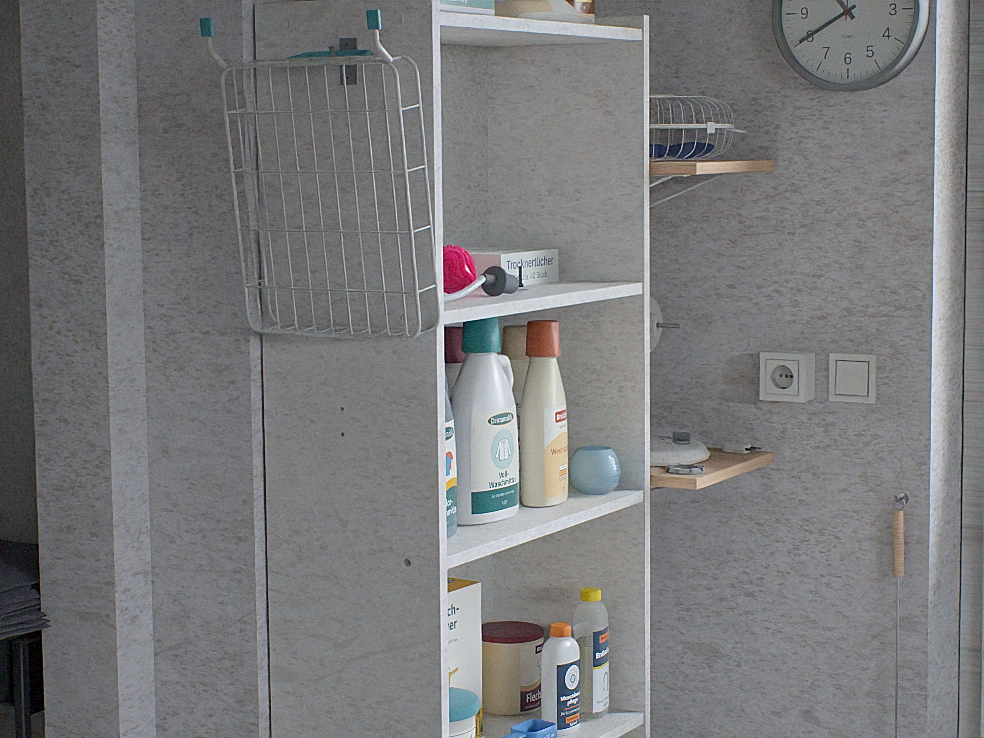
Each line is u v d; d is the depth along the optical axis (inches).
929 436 126.33
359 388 104.53
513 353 122.57
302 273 105.68
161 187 109.00
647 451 122.54
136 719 111.67
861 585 129.68
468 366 112.09
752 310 131.69
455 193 122.83
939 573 128.98
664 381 135.53
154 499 111.47
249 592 108.65
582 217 122.82
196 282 108.40
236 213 103.95
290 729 109.14
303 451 106.81
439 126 101.02
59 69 108.00
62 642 112.10
